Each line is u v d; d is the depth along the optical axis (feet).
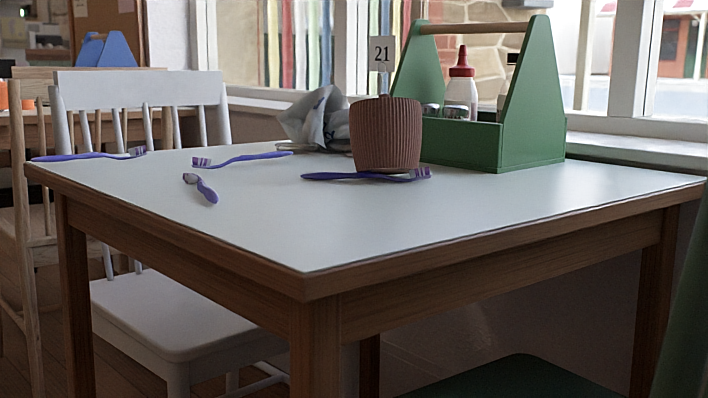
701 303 1.549
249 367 6.897
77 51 9.901
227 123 5.346
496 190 3.042
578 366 4.282
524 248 2.714
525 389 3.289
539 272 2.807
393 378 5.580
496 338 4.747
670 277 3.509
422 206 2.704
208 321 4.069
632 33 4.320
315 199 2.811
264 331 4.016
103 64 7.374
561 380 3.386
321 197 2.852
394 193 2.951
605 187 3.139
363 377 5.363
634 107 4.375
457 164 3.630
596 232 3.039
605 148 3.893
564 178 3.359
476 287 2.560
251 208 2.635
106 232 3.268
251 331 3.956
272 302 2.237
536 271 2.793
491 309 4.748
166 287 4.649
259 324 2.315
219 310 4.244
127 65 7.520
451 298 2.478
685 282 1.569
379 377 5.713
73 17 9.847
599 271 4.090
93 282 4.739
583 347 4.237
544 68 3.593
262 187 3.050
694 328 1.566
